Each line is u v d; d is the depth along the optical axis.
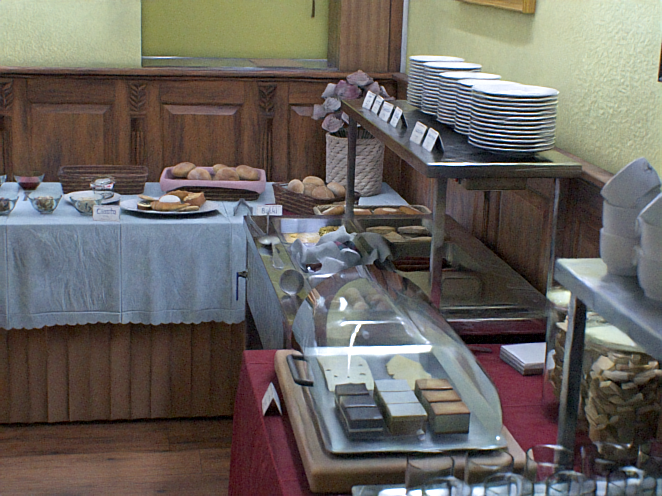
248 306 3.760
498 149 2.735
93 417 4.155
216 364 4.179
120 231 3.946
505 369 2.577
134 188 4.385
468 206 3.770
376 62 4.706
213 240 4.010
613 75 2.702
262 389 2.414
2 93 4.471
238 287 4.054
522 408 2.360
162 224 3.972
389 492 1.842
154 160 4.651
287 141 4.731
